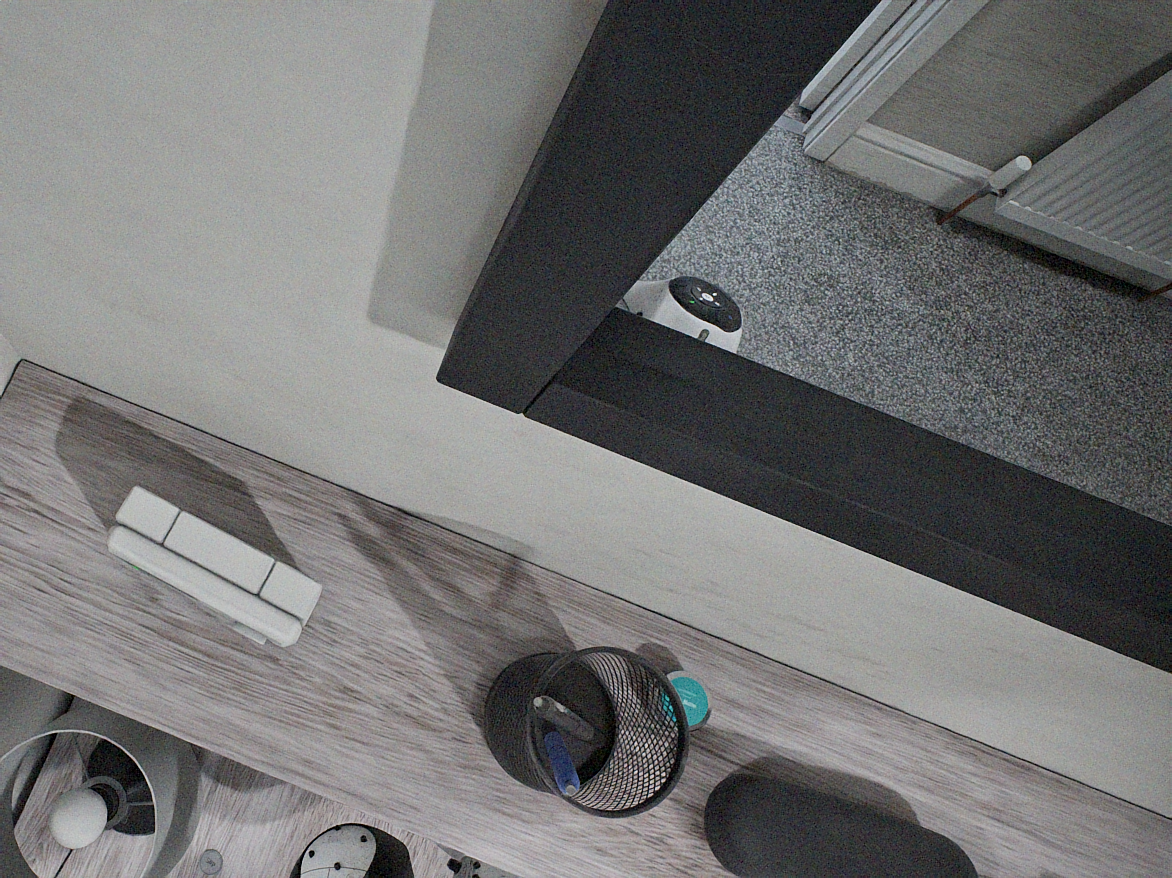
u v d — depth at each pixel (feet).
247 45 0.590
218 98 0.659
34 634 1.567
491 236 0.694
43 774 2.966
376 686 1.593
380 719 1.579
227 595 1.386
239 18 0.568
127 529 1.407
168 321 1.177
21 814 2.930
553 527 1.403
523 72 0.519
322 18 0.540
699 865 1.560
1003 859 1.607
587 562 1.527
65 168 0.866
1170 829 1.646
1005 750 1.656
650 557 1.354
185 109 0.690
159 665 1.571
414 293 0.833
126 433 1.674
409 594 1.641
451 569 1.659
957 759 1.647
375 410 1.196
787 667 1.665
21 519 1.617
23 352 1.656
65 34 0.657
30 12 0.648
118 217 0.927
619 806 1.575
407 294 0.841
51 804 2.945
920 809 1.617
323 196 0.733
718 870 1.561
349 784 1.546
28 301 1.335
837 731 1.642
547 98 0.531
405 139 0.620
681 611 1.600
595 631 1.652
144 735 2.177
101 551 1.614
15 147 0.865
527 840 1.547
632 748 1.603
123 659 1.569
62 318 1.351
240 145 0.708
